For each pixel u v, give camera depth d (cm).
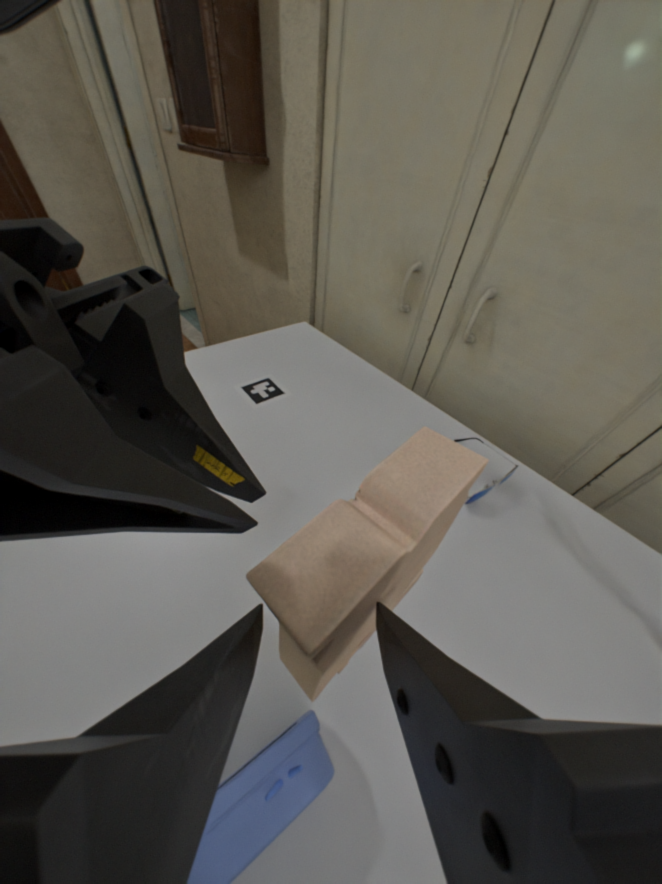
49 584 33.5
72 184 177.5
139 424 10.5
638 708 31.2
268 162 80.5
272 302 111.3
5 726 25.5
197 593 34.6
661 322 41.6
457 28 43.4
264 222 93.8
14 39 138.2
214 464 11.1
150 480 7.8
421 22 46.0
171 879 5.3
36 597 32.5
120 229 204.3
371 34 51.6
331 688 29.8
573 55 36.8
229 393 61.3
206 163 102.7
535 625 36.0
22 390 5.1
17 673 28.0
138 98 163.3
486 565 40.8
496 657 33.2
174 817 5.3
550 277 48.6
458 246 56.8
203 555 37.7
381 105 55.6
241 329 142.1
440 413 64.3
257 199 91.4
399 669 8.3
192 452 10.9
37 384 5.3
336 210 73.7
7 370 5.1
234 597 34.7
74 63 145.7
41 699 26.9
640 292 41.9
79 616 31.7
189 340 215.5
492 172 48.7
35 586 33.2
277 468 48.9
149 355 8.8
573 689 31.9
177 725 5.4
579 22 35.3
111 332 8.4
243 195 95.5
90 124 168.6
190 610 33.3
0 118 148.1
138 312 8.1
